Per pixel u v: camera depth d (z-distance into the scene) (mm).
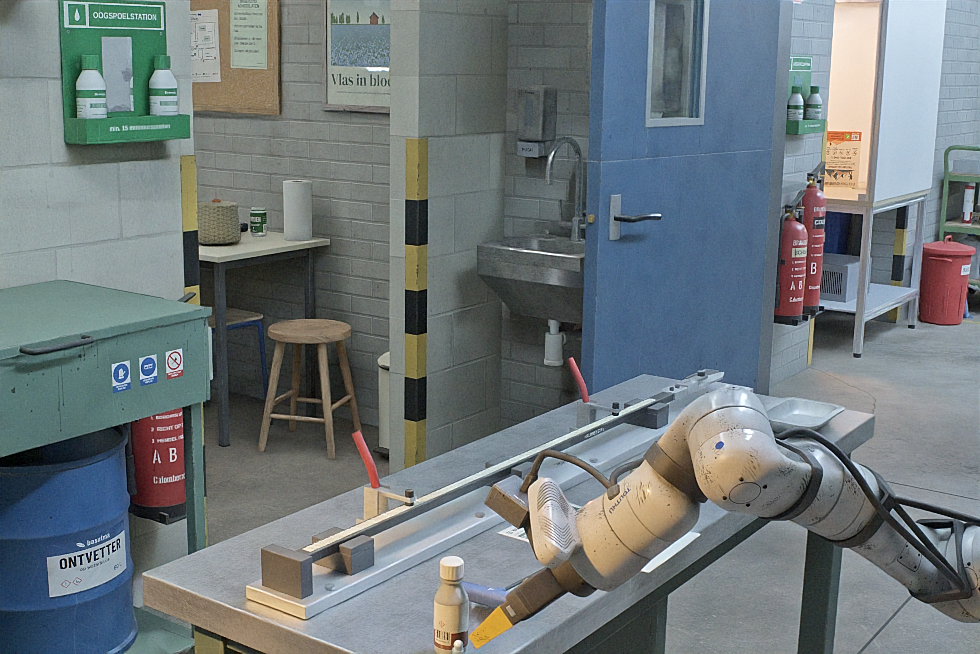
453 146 4227
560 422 2063
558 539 1059
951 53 7455
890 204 6460
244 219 5306
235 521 4012
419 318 4198
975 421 5274
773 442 1016
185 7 3216
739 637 3260
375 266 4923
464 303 4403
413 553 1468
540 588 1093
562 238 4350
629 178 3375
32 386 2365
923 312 7289
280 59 5033
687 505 1058
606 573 1081
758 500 1013
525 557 1503
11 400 2331
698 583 3597
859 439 2084
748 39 3691
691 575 1668
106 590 2690
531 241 4339
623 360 3486
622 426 1990
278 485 4355
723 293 3807
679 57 3998
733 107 3689
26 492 2549
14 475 2536
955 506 4249
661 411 1980
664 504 1046
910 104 6465
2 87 2818
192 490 2767
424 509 1529
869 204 6210
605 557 1074
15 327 2471
